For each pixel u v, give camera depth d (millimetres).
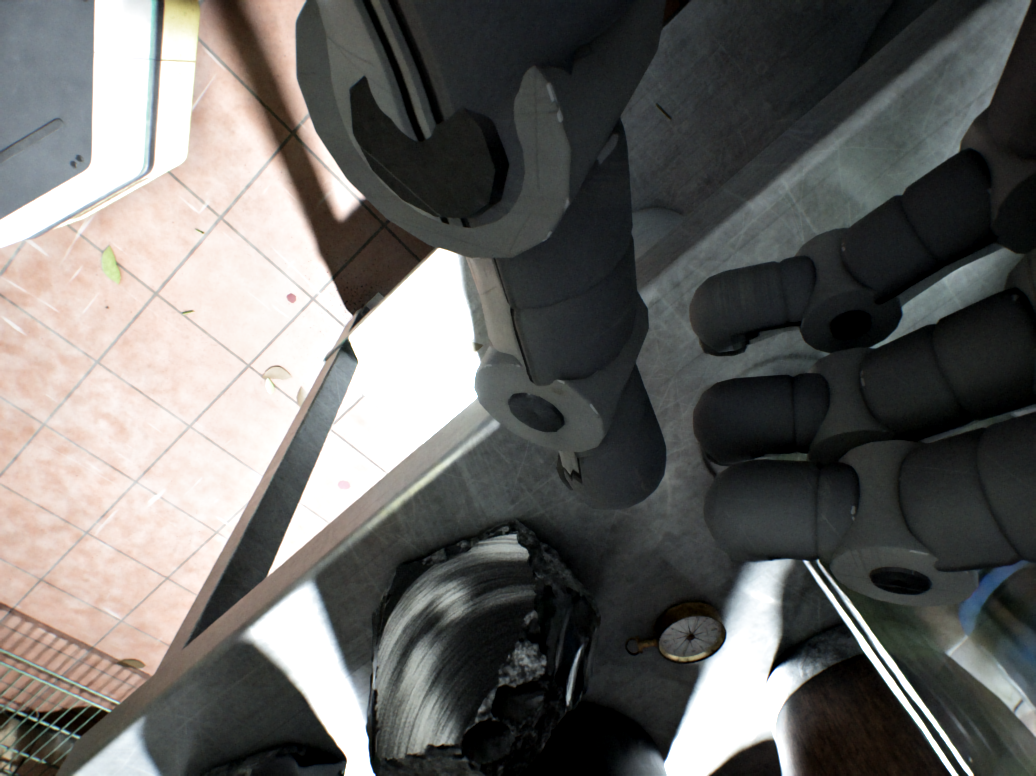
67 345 1110
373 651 276
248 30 896
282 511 613
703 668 363
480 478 281
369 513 296
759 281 99
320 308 1113
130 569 1380
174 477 1268
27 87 694
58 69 687
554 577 268
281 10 887
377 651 260
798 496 76
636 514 299
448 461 276
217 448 1242
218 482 1283
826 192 228
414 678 241
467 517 291
